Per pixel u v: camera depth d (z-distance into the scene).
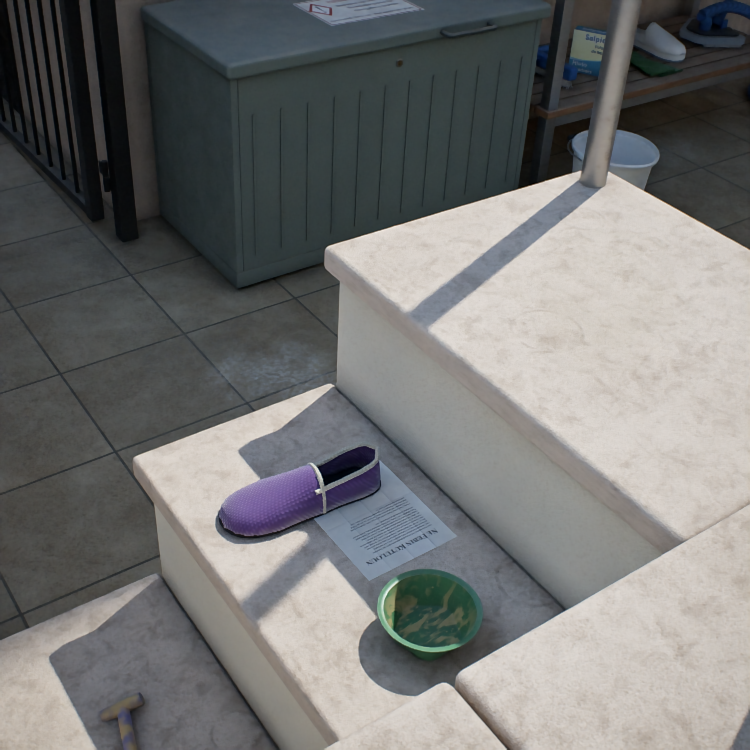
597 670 0.767
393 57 2.684
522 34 2.903
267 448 1.308
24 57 3.045
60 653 1.306
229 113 2.498
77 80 2.720
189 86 2.642
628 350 1.135
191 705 1.255
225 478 1.260
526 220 1.363
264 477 1.265
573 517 1.062
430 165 2.966
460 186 3.083
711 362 1.124
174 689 1.272
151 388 2.450
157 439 2.305
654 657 0.779
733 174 3.546
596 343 1.143
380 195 2.911
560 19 2.983
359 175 2.831
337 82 2.624
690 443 1.013
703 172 3.546
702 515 0.932
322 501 1.202
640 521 0.944
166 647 1.322
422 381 1.227
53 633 1.330
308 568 1.150
